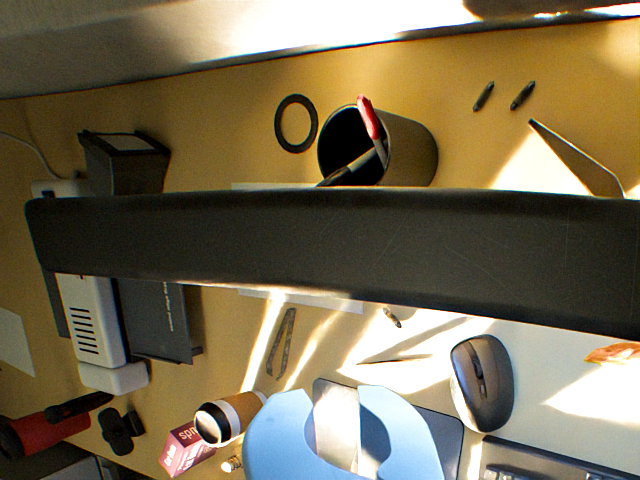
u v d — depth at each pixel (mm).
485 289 113
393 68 480
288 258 133
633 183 432
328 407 702
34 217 178
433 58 459
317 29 319
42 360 1042
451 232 111
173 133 634
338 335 650
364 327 627
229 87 569
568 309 106
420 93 479
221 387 793
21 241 899
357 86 503
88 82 643
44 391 1095
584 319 106
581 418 551
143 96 631
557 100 430
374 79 493
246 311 704
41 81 468
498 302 113
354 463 679
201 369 798
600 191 448
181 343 742
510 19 404
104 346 773
